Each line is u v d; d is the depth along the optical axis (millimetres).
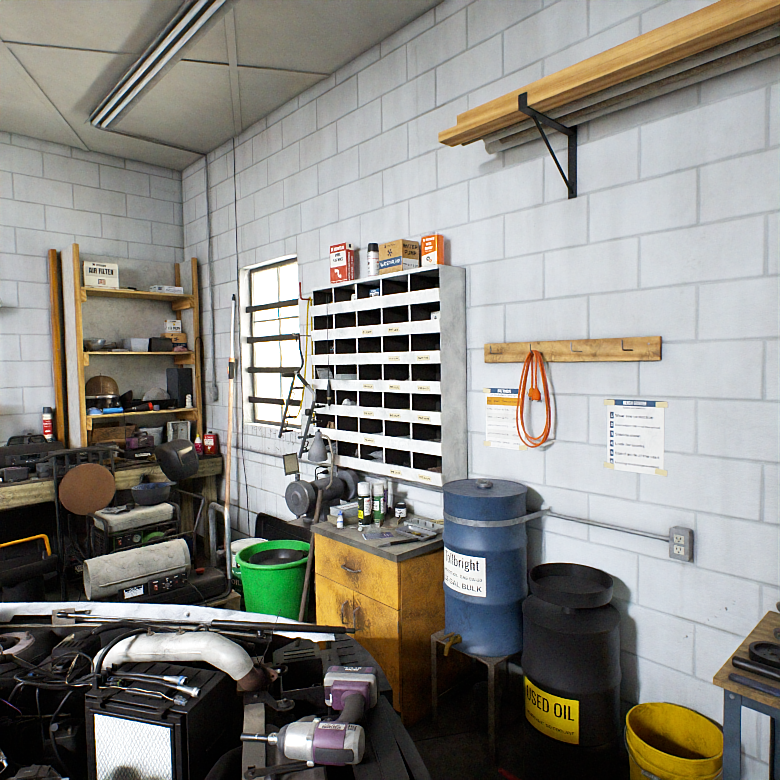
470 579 2274
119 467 4136
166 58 3053
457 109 2695
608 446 2211
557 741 2017
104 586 3120
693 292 1960
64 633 1656
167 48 3015
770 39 1633
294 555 3567
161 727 1278
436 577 2575
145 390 4869
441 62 2756
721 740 1850
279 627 1702
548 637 2020
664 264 2027
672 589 2057
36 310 4312
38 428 4339
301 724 1213
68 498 3815
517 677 2585
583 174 2240
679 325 1998
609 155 2158
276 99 3713
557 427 2375
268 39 3024
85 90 3548
